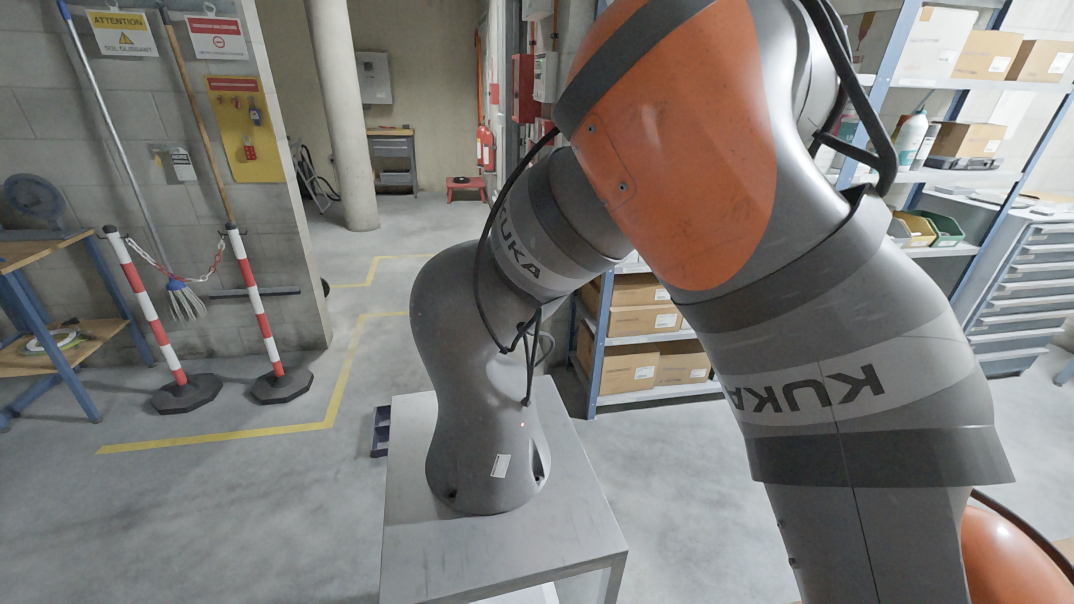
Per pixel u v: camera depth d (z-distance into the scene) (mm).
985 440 209
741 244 221
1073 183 2593
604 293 1758
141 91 1802
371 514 1620
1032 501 1775
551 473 790
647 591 1410
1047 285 2106
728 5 217
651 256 262
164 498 1650
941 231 2124
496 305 560
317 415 2073
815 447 231
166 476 1738
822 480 226
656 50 208
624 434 2031
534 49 2277
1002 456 210
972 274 2147
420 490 748
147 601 1333
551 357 2436
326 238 4238
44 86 1732
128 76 1769
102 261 2059
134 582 1380
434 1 5002
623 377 2063
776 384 241
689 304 264
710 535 1592
